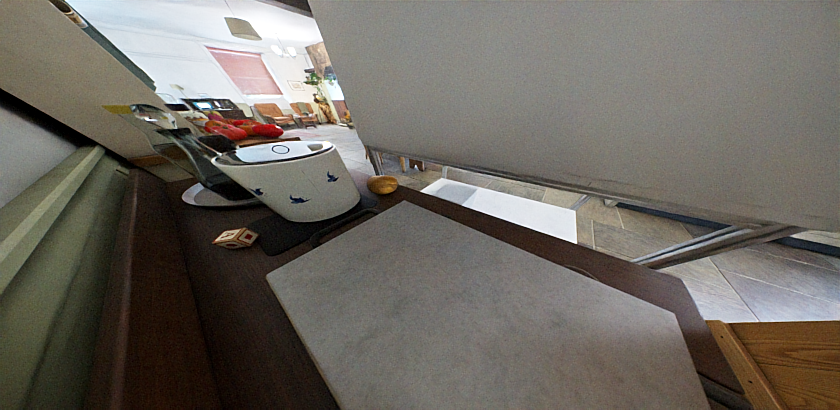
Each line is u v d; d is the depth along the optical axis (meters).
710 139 0.253
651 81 0.244
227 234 0.264
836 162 0.215
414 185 1.950
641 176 0.325
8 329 0.118
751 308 0.806
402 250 0.225
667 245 1.152
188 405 0.120
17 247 0.148
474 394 0.115
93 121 0.424
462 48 0.331
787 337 0.479
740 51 0.198
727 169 0.264
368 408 0.110
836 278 0.940
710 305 0.817
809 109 0.201
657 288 0.218
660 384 0.120
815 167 0.225
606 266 0.247
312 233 0.304
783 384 0.449
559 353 0.134
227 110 4.416
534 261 0.210
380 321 0.153
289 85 5.660
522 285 0.183
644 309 0.162
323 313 0.159
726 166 0.263
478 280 0.188
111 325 0.134
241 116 4.874
